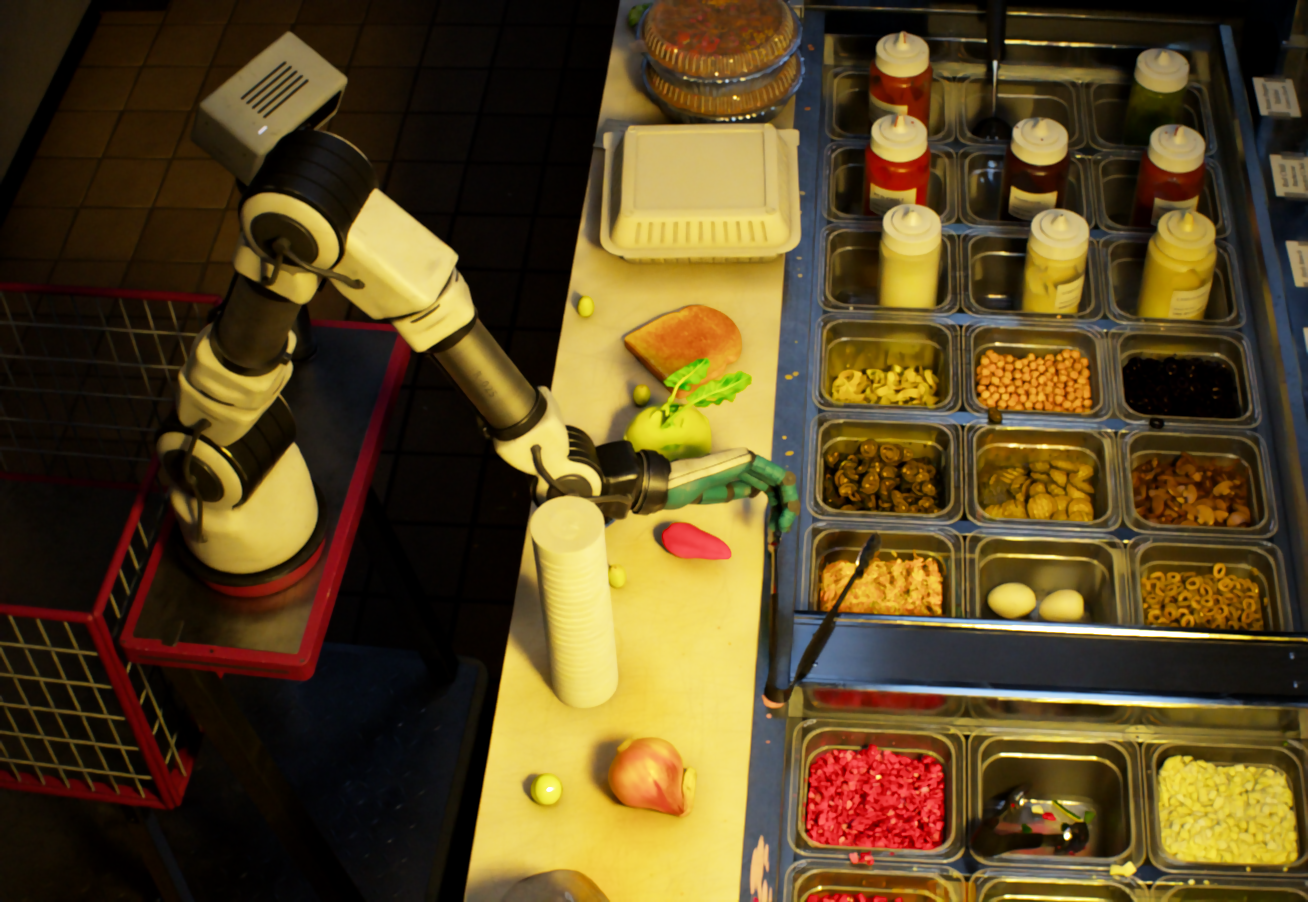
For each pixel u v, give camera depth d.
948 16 2.713
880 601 2.141
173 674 2.153
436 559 3.283
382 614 3.212
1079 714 1.966
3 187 3.904
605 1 4.314
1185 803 1.936
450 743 2.857
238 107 2.029
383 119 4.071
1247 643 1.984
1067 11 2.712
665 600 2.039
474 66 4.177
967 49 2.689
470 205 3.874
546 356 3.586
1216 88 2.649
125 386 2.577
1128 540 2.148
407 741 2.862
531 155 3.969
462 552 3.290
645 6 2.687
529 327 3.639
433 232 3.826
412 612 2.812
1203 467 2.262
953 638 2.007
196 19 4.352
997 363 2.371
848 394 2.414
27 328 3.707
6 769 2.419
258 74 2.055
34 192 3.976
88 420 3.533
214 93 2.027
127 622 2.135
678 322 2.292
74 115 4.141
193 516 2.080
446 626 3.190
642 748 1.836
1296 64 2.594
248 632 2.118
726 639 2.002
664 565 2.069
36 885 2.721
